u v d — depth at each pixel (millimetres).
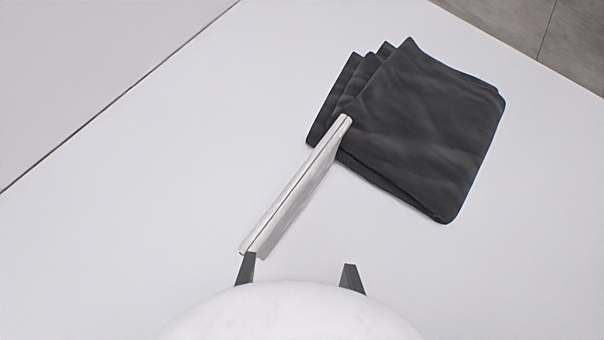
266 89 280
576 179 296
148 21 233
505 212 266
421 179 238
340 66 308
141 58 249
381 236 238
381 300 218
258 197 235
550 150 306
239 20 312
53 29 176
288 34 315
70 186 216
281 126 266
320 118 271
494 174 282
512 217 265
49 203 209
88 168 223
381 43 332
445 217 231
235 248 216
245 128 259
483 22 1543
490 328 222
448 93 294
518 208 270
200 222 220
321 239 229
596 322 237
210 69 279
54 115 209
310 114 276
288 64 297
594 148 318
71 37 188
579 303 241
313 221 234
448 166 253
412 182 234
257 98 274
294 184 145
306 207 238
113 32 212
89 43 201
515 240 256
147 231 211
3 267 189
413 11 366
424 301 222
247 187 237
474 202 265
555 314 234
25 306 182
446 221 236
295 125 269
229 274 208
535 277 245
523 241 257
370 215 244
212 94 268
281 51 303
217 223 222
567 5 1746
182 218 219
